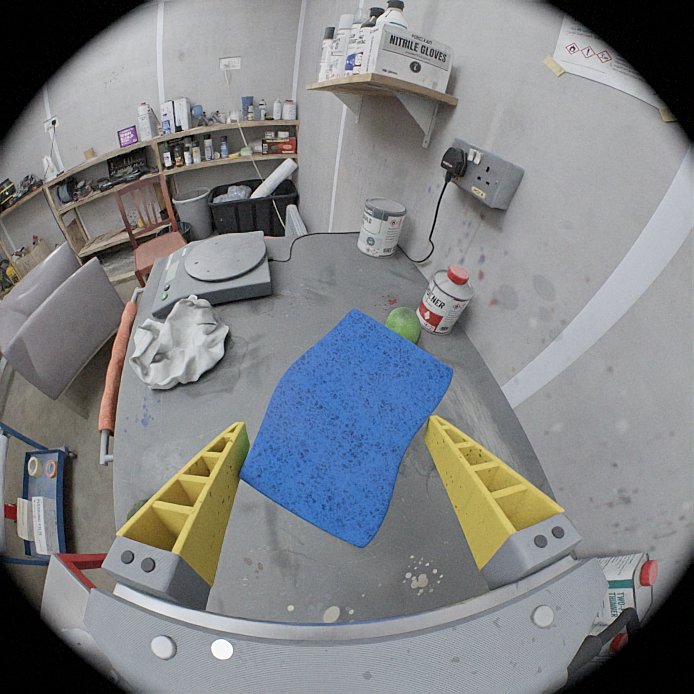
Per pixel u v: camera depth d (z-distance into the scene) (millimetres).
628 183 136
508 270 375
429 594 227
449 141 395
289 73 1294
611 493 209
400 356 123
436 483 324
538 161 246
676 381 129
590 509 240
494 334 439
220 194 2014
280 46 1048
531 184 276
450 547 269
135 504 211
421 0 200
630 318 188
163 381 334
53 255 826
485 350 469
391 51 235
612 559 152
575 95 132
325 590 225
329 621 199
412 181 557
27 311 709
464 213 434
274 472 94
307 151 1452
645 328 169
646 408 171
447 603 218
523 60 159
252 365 401
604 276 214
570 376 293
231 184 1989
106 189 1251
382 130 599
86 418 997
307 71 1079
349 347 120
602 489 226
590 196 195
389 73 274
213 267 450
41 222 1176
